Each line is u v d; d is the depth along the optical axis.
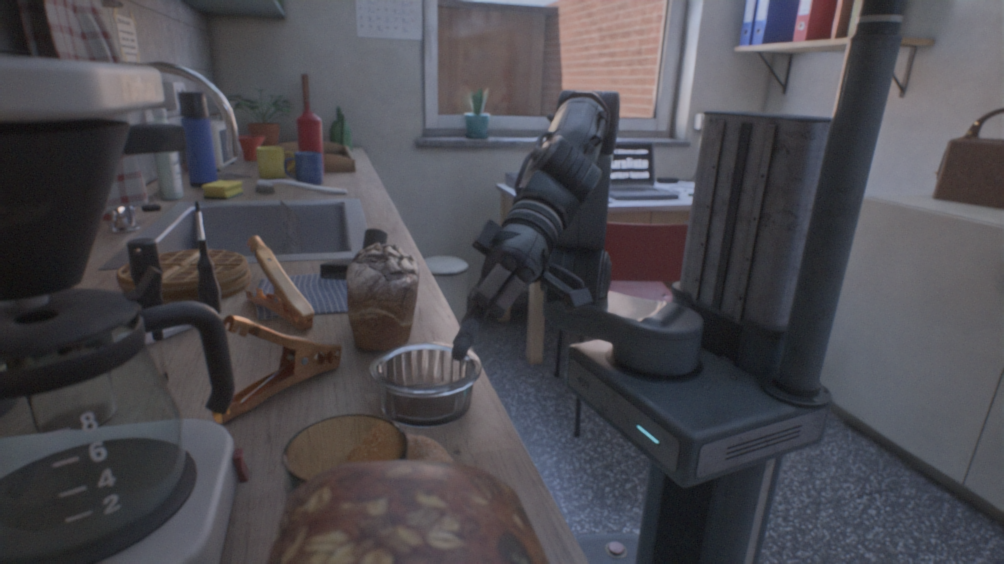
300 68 2.663
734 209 0.852
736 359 0.879
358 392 0.607
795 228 0.784
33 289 0.309
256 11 2.343
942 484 1.944
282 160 1.866
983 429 1.743
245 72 2.610
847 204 0.693
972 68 2.270
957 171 2.004
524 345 2.889
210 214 1.468
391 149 2.887
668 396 0.783
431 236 3.089
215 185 1.532
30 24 0.918
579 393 0.914
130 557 0.335
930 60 2.425
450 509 0.267
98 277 0.924
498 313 0.553
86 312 0.337
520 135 3.190
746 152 0.824
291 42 2.619
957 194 2.012
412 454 0.472
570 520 1.730
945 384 1.844
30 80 0.230
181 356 0.673
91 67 0.256
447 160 2.979
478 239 0.561
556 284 0.582
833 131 0.687
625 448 2.085
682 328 0.814
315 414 0.565
